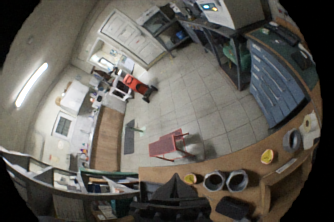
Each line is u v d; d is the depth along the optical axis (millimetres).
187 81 1675
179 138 1083
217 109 1113
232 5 178
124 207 356
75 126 1955
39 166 593
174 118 1572
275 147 126
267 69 297
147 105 2274
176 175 129
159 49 2592
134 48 2475
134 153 1936
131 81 1885
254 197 98
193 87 1529
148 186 418
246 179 145
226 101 1052
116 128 2532
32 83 561
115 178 983
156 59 2852
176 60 2196
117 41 2155
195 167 320
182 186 90
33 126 802
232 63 1070
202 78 1458
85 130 2174
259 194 90
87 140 2106
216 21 466
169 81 2047
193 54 1837
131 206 56
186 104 1508
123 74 3958
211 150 974
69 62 2082
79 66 2466
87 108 2468
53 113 1468
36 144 757
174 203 62
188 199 61
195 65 1676
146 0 1142
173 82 1942
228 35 399
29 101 590
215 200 196
